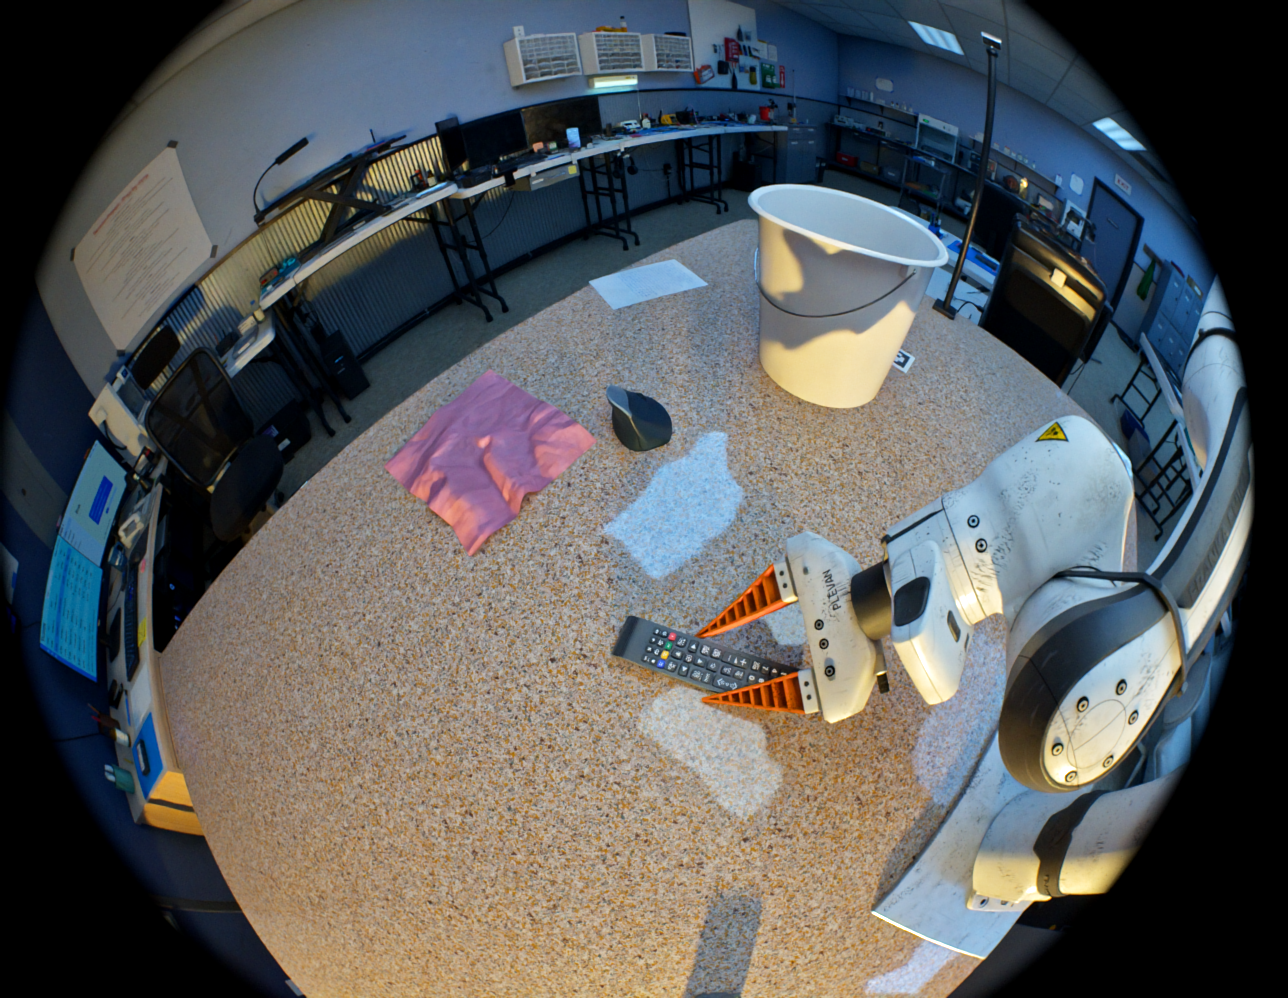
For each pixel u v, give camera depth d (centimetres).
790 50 267.4
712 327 68.4
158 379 117.6
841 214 48.8
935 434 50.7
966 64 155.0
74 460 51.3
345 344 192.1
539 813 30.6
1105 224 152.3
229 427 125.3
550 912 23.6
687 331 68.2
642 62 199.4
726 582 42.9
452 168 161.6
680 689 37.1
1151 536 88.9
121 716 32.0
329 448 194.3
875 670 22.9
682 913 22.9
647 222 314.2
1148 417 137.4
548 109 188.3
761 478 49.8
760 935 19.8
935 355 61.0
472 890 24.8
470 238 243.4
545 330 73.0
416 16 92.7
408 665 40.3
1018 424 49.9
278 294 129.0
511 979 17.1
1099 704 5.4
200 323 129.5
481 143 186.3
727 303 72.7
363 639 42.3
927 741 28.8
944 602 17.0
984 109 204.4
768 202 46.9
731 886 24.2
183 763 26.5
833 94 367.7
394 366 228.8
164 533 88.7
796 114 356.7
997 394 54.3
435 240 225.9
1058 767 6.0
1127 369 176.9
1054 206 220.6
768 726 33.7
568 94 205.4
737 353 63.7
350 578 47.4
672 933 21.4
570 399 61.2
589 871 26.6
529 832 29.4
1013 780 21.1
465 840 28.5
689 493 49.7
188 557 145.1
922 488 46.0
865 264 34.7
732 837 27.5
